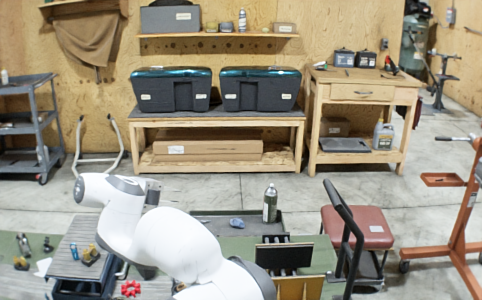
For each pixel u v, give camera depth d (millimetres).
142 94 3031
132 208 835
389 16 3225
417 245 2430
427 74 6643
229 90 3051
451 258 2077
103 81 3347
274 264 1385
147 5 3077
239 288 580
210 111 3175
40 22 3039
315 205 2898
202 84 3021
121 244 780
